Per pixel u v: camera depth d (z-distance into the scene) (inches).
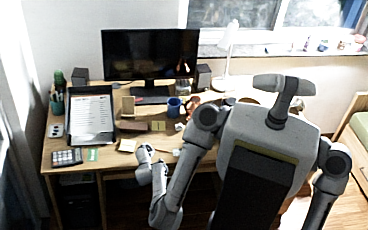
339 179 47.16
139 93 86.53
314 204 49.67
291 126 47.79
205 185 105.16
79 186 80.25
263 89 45.46
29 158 77.16
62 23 78.15
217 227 53.45
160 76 83.82
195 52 81.42
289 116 49.21
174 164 73.12
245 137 46.38
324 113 113.79
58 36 80.14
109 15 78.75
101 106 77.93
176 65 82.70
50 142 73.77
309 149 45.00
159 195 54.55
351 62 100.45
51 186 74.67
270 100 89.67
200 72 85.27
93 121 74.48
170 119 81.62
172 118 81.83
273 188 43.53
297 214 100.46
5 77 62.15
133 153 73.59
